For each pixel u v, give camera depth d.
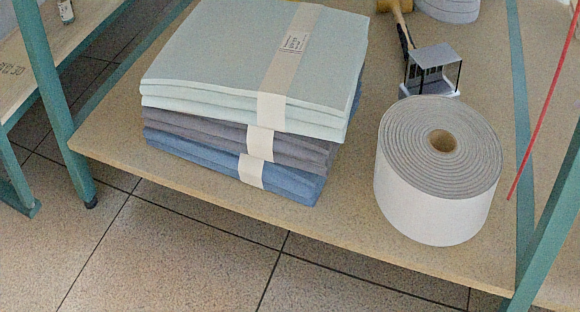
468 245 0.747
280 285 0.954
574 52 1.155
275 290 0.946
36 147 1.275
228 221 1.070
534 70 1.088
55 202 1.123
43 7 1.327
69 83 1.489
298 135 0.767
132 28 1.709
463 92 1.026
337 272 0.970
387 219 0.794
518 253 0.727
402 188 0.726
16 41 1.188
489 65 1.100
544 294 0.669
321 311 0.910
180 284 0.960
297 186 0.800
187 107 0.793
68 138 0.969
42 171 1.203
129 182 1.163
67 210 1.104
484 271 0.711
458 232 0.734
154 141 0.923
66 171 1.199
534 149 0.894
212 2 0.971
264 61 0.799
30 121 1.362
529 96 1.015
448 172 0.721
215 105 0.782
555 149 0.891
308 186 0.799
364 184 0.850
